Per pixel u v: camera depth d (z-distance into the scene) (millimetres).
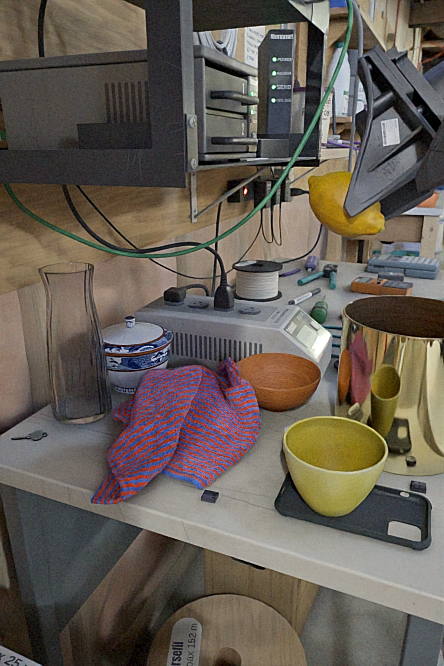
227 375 735
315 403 713
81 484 543
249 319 776
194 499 519
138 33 821
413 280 1365
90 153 433
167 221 991
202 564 1405
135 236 893
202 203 1126
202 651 952
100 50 741
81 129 452
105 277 858
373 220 397
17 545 653
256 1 579
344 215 396
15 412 721
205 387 668
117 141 442
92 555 801
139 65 437
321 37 764
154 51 382
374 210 397
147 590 1197
